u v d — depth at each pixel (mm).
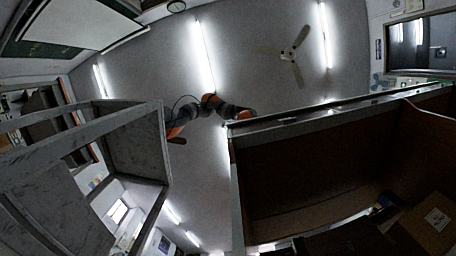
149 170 540
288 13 1653
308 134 508
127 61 1873
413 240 175
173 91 2107
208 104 1047
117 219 2675
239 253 167
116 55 1815
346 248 266
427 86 486
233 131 559
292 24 1719
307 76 2033
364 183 662
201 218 3403
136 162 524
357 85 2061
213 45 1857
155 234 3481
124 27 1343
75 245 135
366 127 502
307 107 584
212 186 2892
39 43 746
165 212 3330
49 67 1268
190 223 3525
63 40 904
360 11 1514
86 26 946
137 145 492
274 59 1941
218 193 2983
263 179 590
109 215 2491
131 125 459
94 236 185
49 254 66
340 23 1649
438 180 256
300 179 601
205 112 1069
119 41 1608
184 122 896
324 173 596
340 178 620
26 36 495
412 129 398
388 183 558
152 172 544
